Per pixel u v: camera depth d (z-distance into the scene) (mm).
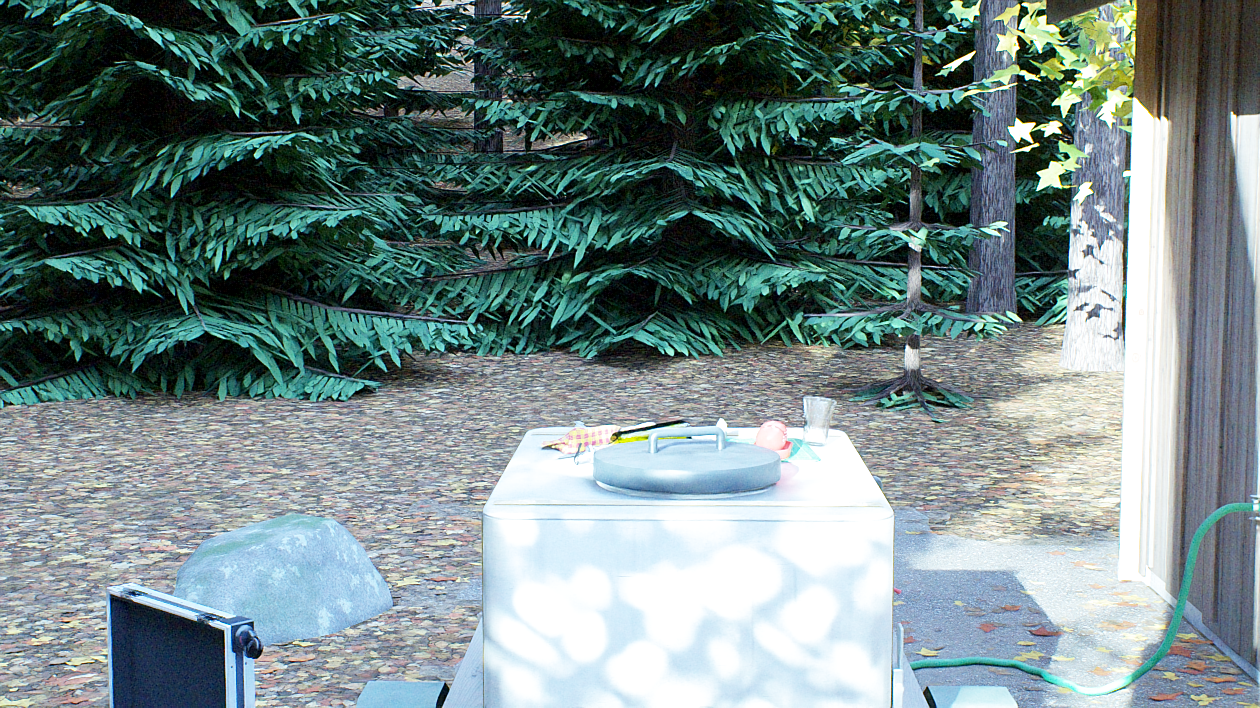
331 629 6145
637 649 3097
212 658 4301
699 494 3223
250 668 4207
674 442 3480
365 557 6463
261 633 5989
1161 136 6606
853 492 3274
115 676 4540
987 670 5674
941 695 3779
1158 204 6643
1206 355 6087
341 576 6301
